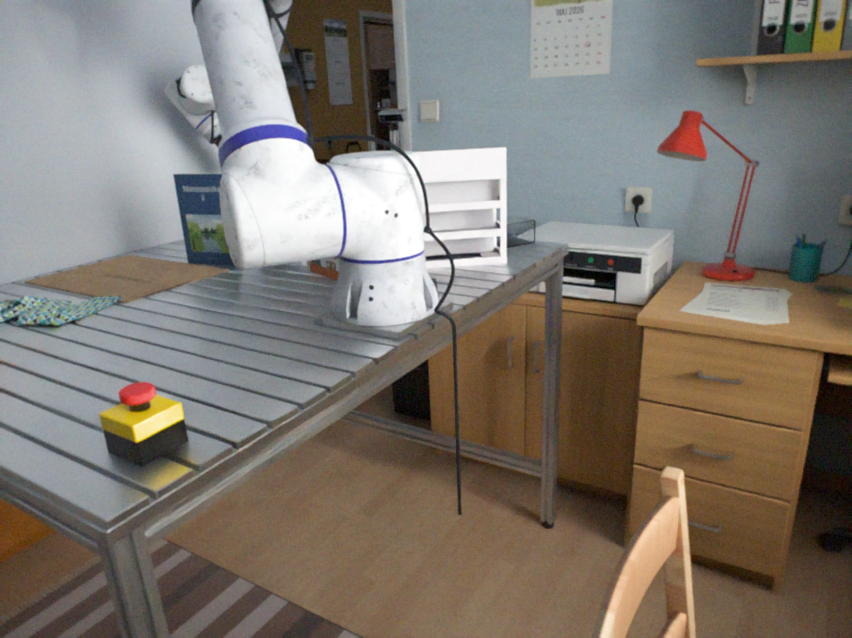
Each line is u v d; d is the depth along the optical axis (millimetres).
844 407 1944
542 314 1992
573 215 2303
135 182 1852
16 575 1891
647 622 1619
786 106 1853
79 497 682
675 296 1760
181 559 1923
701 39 1917
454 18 2313
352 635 1619
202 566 1890
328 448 2518
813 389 1480
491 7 2229
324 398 915
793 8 1581
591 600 1700
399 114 1803
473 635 1609
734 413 1578
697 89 1965
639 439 1738
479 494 2180
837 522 1943
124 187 1825
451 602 1718
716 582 1736
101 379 984
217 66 1076
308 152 1065
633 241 1905
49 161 1636
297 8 4785
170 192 1957
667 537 731
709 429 1625
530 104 2261
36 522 1977
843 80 1762
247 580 1826
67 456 781
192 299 1375
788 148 1883
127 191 1834
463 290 1342
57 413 893
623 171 2161
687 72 1965
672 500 736
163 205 1942
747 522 1645
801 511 2003
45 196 1640
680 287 1836
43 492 706
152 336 1161
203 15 1102
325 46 5098
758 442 1568
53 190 1655
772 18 1610
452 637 1606
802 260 1807
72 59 1648
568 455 2100
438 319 1175
